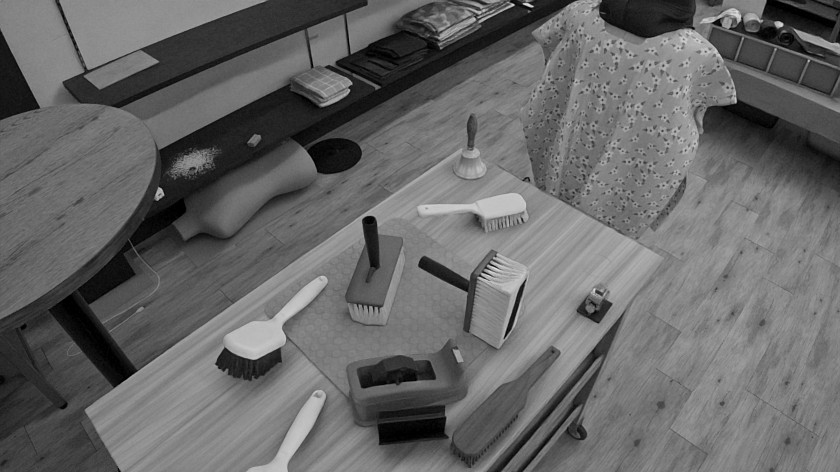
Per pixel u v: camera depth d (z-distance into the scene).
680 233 2.361
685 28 1.230
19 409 1.799
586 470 1.646
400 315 1.038
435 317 1.033
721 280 2.166
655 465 1.645
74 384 1.880
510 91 3.215
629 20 1.219
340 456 0.848
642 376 1.872
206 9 2.090
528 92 3.205
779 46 2.383
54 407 1.811
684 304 2.087
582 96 1.415
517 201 1.201
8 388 1.596
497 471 1.197
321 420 0.892
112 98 1.688
